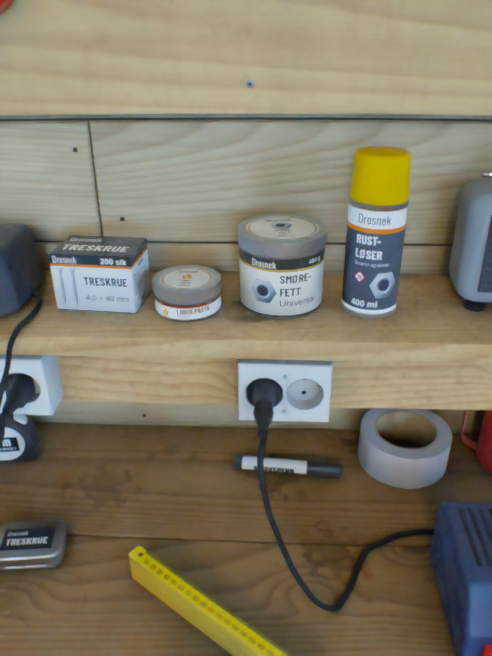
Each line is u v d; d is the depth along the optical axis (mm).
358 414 833
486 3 559
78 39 592
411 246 714
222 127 656
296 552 655
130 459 792
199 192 692
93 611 592
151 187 692
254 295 622
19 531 652
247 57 593
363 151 568
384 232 579
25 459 785
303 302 620
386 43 580
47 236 727
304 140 658
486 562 534
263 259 596
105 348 598
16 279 628
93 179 692
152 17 579
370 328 606
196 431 843
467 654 523
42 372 624
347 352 587
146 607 596
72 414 857
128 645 559
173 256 732
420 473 729
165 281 627
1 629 573
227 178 683
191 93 612
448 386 655
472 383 651
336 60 590
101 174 687
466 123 642
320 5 567
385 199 564
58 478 760
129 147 671
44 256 740
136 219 712
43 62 603
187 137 663
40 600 602
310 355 590
